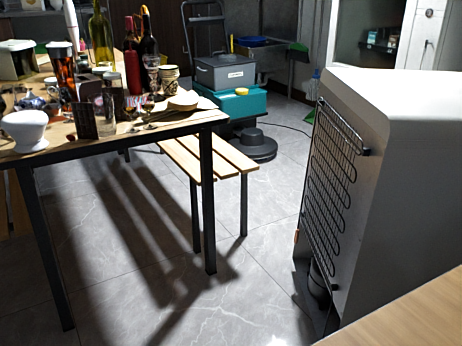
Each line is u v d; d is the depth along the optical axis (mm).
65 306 1442
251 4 4053
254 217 2147
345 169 1154
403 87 1147
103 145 1212
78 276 1754
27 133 1102
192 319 1534
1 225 1355
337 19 2339
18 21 3788
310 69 3704
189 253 1885
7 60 1825
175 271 1776
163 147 1920
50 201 2319
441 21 1790
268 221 2112
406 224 1024
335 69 1316
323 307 1494
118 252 1898
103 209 2236
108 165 2729
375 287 1122
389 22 2596
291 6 3716
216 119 1376
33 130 1105
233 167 1722
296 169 2643
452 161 945
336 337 567
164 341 1445
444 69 1936
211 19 2988
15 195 1532
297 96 3952
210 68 2747
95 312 1570
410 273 1106
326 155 1320
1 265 1825
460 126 911
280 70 4116
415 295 637
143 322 1524
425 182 967
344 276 1154
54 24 3945
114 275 1757
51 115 1407
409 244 1056
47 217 2171
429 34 1855
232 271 1771
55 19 3932
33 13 3294
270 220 2120
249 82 2896
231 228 2060
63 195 2378
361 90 1094
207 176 1518
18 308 1594
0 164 1089
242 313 1557
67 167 2710
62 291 1410
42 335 1475
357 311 1162
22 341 1453
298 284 1694
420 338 564
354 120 1093
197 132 1427
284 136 3152
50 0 3401
